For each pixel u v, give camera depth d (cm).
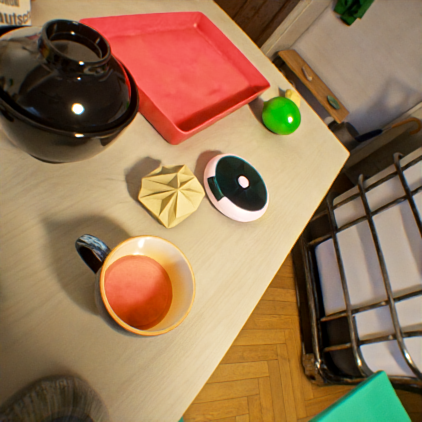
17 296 18.4
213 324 25.4
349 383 135.6
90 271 21.9
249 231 33.5
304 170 47.2
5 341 16.9
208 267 28.0
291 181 43.5
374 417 35.9
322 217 165.9
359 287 131.9
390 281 119.8
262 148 43.4
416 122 187.3
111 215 25.0
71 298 20.3
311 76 189.8
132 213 26.2
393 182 134.5
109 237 24.0
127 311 19.4
